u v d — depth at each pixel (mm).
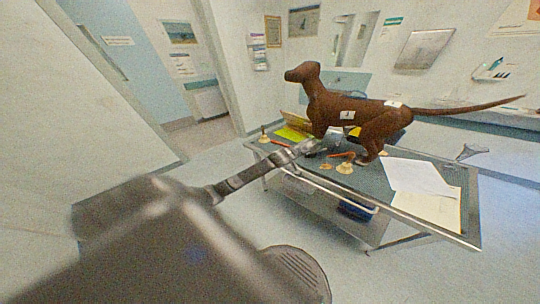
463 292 939
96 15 1652
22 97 976
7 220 917
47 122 1097
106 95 1227
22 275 762
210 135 2746
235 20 1570
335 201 1283
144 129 1536
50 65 983
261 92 2338
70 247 1084
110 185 1597
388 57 1586
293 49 2128
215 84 2977
